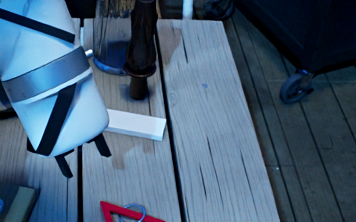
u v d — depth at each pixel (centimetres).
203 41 92.0
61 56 47.6
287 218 162.3
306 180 173.9
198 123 78.0
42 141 48.7
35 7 46.4
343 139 189.1
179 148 74.2
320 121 194.5
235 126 78.3
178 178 71.6
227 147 75.3
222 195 69.2
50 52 47.1
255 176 72.0
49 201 65.7
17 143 71.7
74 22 92.3
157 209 66.7
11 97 48.8
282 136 187.1
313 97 203.5
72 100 49.5
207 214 66.9
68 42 48.3
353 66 220.0
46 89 47.3
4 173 67.9
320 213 164.8
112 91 80.9
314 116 196.0
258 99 201.1
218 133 77.0
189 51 89.6
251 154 74.8
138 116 76.5
